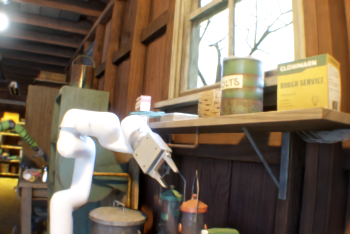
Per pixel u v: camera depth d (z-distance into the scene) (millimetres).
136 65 1798
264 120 507
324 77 489
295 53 741
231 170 1009
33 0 2562
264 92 771
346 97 621
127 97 1766
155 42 1712
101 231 1028
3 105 7741
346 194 608
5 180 6851
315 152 617
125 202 1570
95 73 2870
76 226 1945
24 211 2277
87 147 980
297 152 691
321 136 607
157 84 1619
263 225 841
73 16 3206
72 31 3348
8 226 3404
